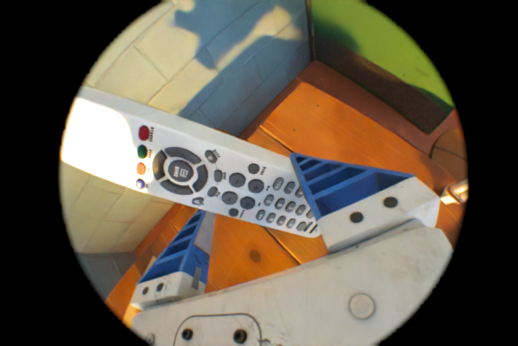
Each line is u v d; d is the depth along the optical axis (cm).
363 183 7.2
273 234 26.5
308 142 29.0
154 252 31.1
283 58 103.8
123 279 31.5
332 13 81.4
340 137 27.8
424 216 5.2
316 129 29.2
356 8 67.8
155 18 48.6
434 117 78.0
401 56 70.2
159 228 120.8
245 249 26.9
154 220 118.0
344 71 110.0
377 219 5.4
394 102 95.0
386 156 25.1
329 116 29.3
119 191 83.4
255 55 88.9
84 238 81.6
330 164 9.2
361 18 70.9
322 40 103.6
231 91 94.5
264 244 26.4
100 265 90.2
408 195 5.3
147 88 63.7
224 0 59.3
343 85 113.0
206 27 63.1
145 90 63.6
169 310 6.1
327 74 118.6
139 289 8.6
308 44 109.7
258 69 96.9
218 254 27.8
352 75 107.0
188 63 68.8
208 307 5.5
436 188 21.9
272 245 26.0
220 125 105.7
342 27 84.4
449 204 20.8
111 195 81.3
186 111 83.4
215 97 89.8
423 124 87.6
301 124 30.2
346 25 81.3
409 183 5.6
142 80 60.4
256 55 89.3
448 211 20.6
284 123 31.2
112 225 92.8
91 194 72.3
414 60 65.7
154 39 53.6
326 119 29.3
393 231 5.2
